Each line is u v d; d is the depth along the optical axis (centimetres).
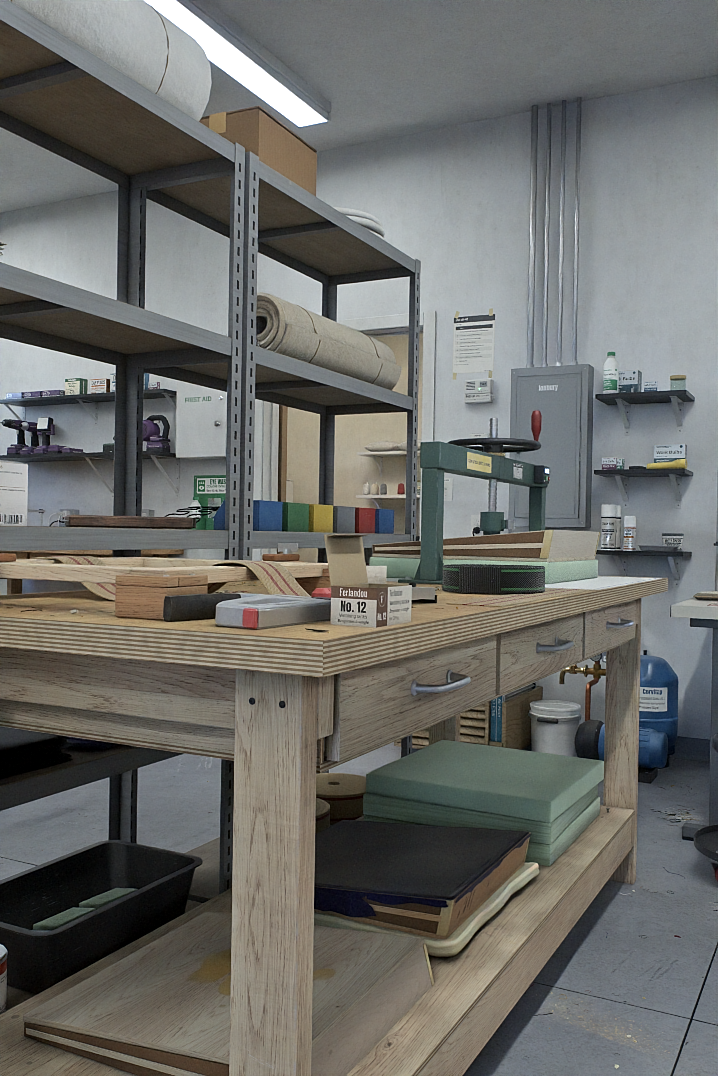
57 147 215.3
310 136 493.6
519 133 462.0
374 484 851.7
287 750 107.2
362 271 318.6
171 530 200.6
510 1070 175.4
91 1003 146.3
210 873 245.7
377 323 495.3
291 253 299.6
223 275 540.9
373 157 497.8
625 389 428.7
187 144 216.7
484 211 470.1
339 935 167.5
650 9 370.0
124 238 235.7
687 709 426.6
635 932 238.0
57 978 180.8
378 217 496.5
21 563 133.7
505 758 263.8
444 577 188.5
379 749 436.5
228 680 115.4
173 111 198.6
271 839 108.1
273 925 108.0
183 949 165.7
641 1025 192.5
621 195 439.9
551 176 454.8
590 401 441.0
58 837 303.8
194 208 259.5
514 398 452.6
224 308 540.6
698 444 424.5
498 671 165.3
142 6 197.3
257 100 453.6
